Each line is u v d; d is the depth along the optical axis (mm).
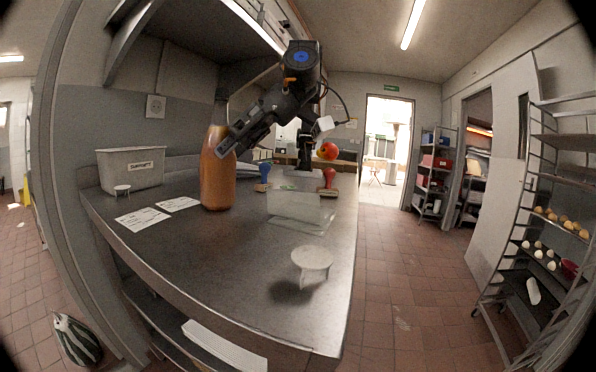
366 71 2971
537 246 412
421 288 1175
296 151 2469
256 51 664
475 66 1347
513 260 626
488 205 1206
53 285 476
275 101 305
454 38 1189
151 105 517
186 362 433
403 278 1340
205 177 315
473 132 2431
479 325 605
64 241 256
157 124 569
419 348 640
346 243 258
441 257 1589
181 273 159
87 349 255
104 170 310
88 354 242
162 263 166
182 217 289
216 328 128
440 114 2656
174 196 387
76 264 285
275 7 1115
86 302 284
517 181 757
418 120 2846
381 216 2886
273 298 148
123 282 430
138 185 382
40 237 698
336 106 3342
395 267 1515
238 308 131
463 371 351
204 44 568
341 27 1743
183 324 368
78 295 310
